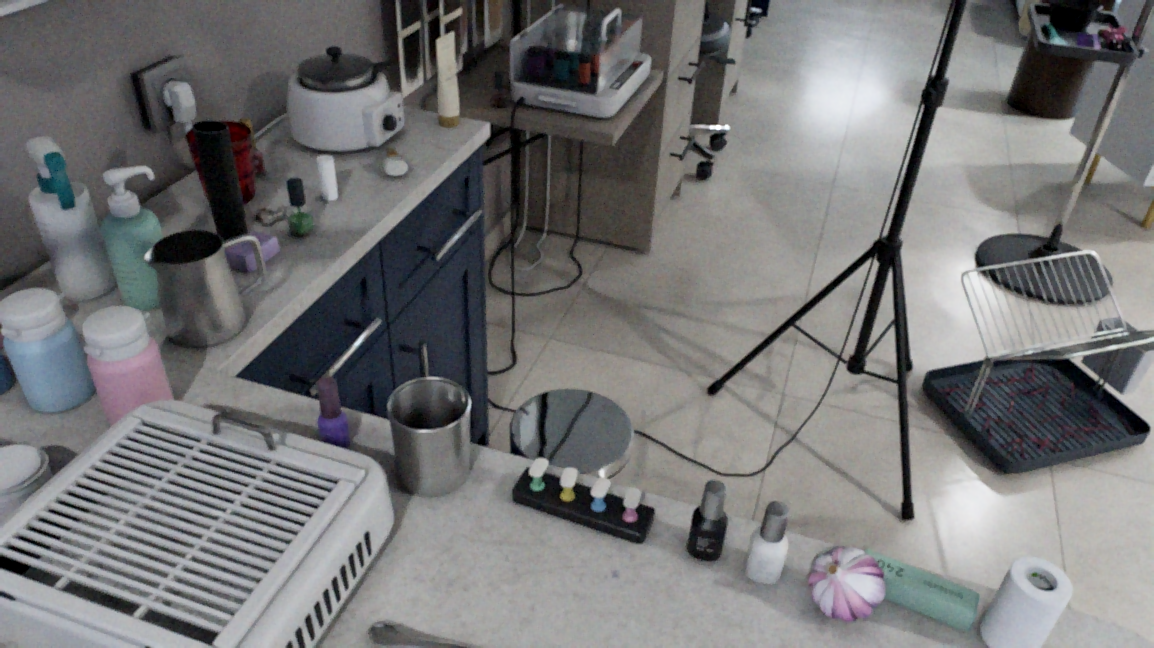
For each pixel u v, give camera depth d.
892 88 3.863
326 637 0.687
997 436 2.012
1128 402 2.169
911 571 0.732
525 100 1.966
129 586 0.629
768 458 1.957
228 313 0.970
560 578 0.742
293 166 1.339
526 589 0.731
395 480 0.824
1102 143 2.936
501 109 1.959
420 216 1.356
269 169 1.327
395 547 0.761
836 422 2.064
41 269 1.085
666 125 2.446
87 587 0.655
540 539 0.775
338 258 1.133
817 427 2.047
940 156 3.303
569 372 2.173
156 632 0.594
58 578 0.663
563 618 0.710
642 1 2.235
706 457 1.952
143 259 0.919
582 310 2.392
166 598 0.620
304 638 0.647
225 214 1.130
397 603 0.715
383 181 1.311
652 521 0.789
